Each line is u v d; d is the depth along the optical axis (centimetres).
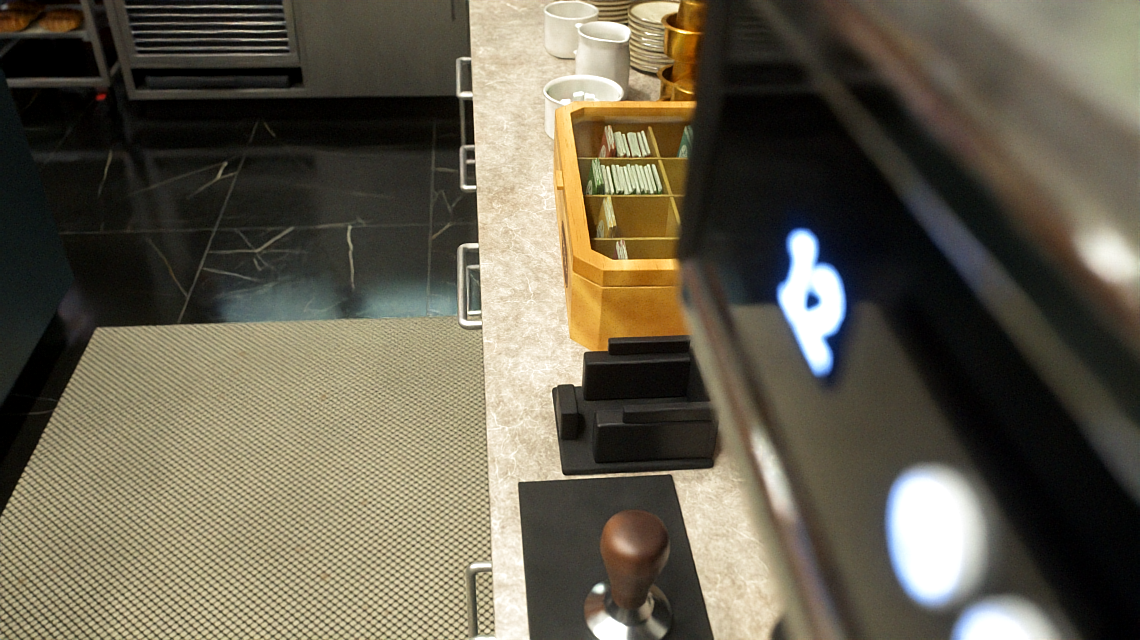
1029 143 10.5
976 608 12.0
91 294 254.4
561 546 66.4
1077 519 9.9
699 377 74.1
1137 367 8.2
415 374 230.8
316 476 202.2
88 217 286.8
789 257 18.5
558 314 89.7
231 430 212.8
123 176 308.4
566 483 71.3
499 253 98.1
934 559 12.5
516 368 82.9
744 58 21.3
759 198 20.5
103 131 334.7
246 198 299.2
